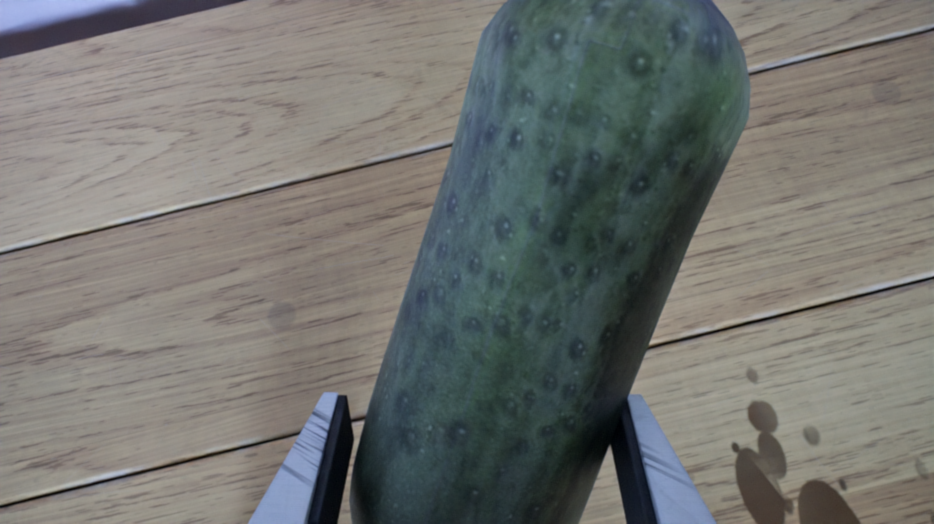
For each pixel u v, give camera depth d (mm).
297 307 298
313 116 332
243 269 307
